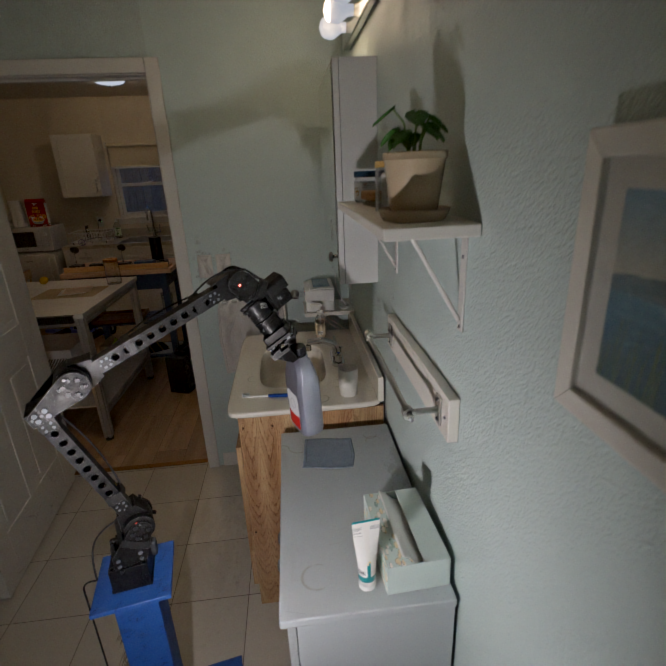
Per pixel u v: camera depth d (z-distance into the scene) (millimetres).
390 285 1334
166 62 1931
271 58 1969
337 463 1309
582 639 494
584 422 424
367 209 959
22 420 2079
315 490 1204
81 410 3323
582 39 423
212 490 2431
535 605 595
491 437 695
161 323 962
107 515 2283
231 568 1948
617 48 380
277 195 2164
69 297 2991
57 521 2257
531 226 536
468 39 672
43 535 2144
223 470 2590
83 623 1735
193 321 2312
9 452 1940
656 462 340
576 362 435
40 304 2853
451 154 774
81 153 4903
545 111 490
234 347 2290
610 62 390
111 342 4133
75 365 901
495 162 615
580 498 479
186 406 3318
